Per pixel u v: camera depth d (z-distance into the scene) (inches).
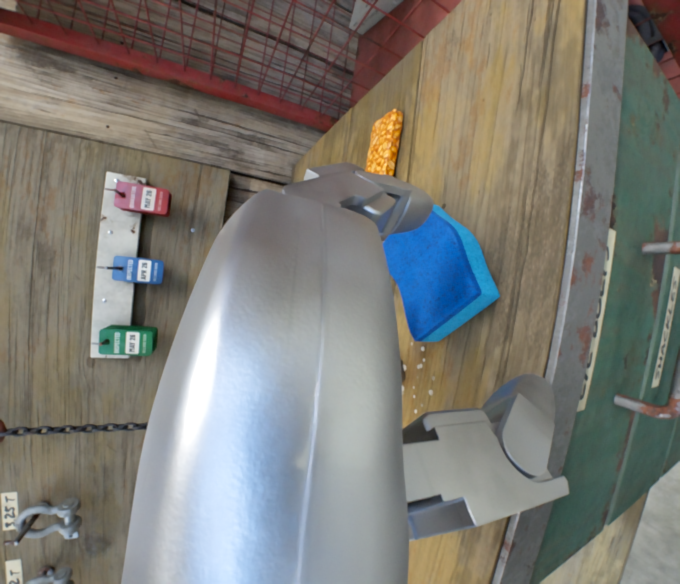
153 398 22.89
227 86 22.08
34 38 16.81
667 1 10.54
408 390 9.67
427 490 2.05
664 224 9.91
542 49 6.17
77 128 19.62
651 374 11.11
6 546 18.99
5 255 17.70
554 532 8.49
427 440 2.63
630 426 10.63
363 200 3.26
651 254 8.82
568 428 6.38
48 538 20.20
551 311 5.82
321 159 19.44
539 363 5.92
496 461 2.45
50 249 18.82
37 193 18.11
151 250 21.77
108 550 22.22
